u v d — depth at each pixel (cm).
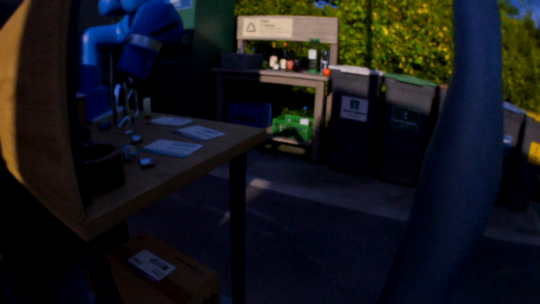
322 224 200.0
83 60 75.0
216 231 187.9
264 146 348.3
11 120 36.6
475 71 30.5
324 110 436.2
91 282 66.6
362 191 248.3
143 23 49.1
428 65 307.7
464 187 33.2
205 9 294.2
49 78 24.4
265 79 299.0
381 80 239.9
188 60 301.4
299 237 185.4
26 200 77.3
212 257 163.2
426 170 39.4
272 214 210.7
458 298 120.9
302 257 166.6
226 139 63.6
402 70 313.0
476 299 115.8
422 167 41.0
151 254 76.8
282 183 258.7
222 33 333.3
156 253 77.8
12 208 64.8
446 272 37.2
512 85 241.4
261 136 70.8
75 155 31.6
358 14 341.5
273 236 185.8
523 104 253.8
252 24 327.4
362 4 336.7
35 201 81.4
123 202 37.1
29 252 71.2
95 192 37.7
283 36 316.7
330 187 254.2
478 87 30.5
